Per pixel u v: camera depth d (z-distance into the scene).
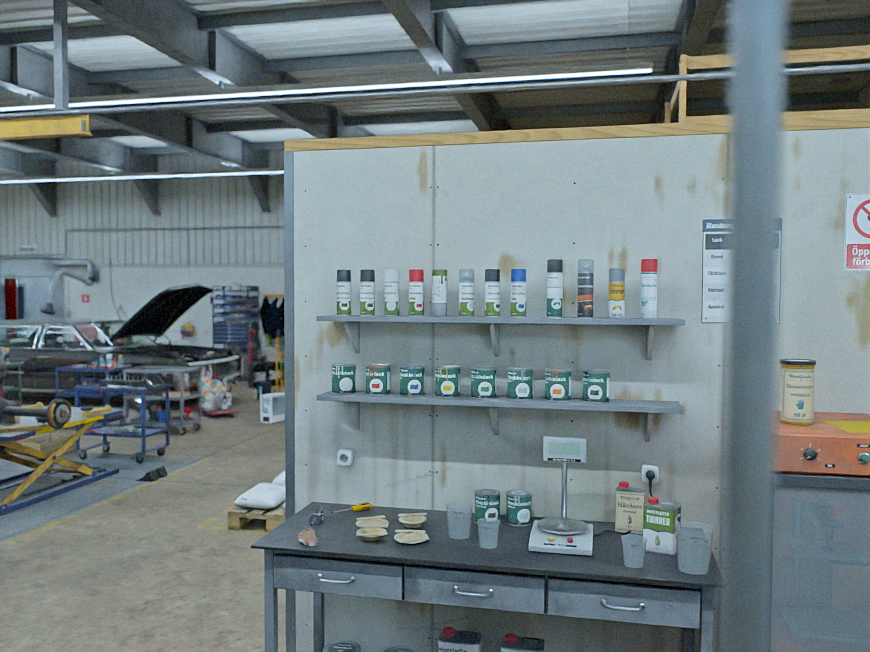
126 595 4.612
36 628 4.153
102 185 17.415
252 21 8.355
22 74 9.512
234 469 7.949
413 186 3.289
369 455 3.381
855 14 8.375
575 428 3.174
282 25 8.786
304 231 3.408
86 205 17.508
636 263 3.094
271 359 15.844
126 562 5.180
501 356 3.232
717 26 8.763
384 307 3.218
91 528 5.929
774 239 0.480
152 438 9.643
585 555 2.748
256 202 16.585
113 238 17.404
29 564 5.135
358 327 3.349
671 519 2.741
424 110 12.794
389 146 3.301
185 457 8.525
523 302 3.081
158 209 17.121
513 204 3.196
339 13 8.130
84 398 13.318
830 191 2.923
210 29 8.500
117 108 3.658
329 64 9.901
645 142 3.068
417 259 3.297
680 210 3.048
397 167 3.301
